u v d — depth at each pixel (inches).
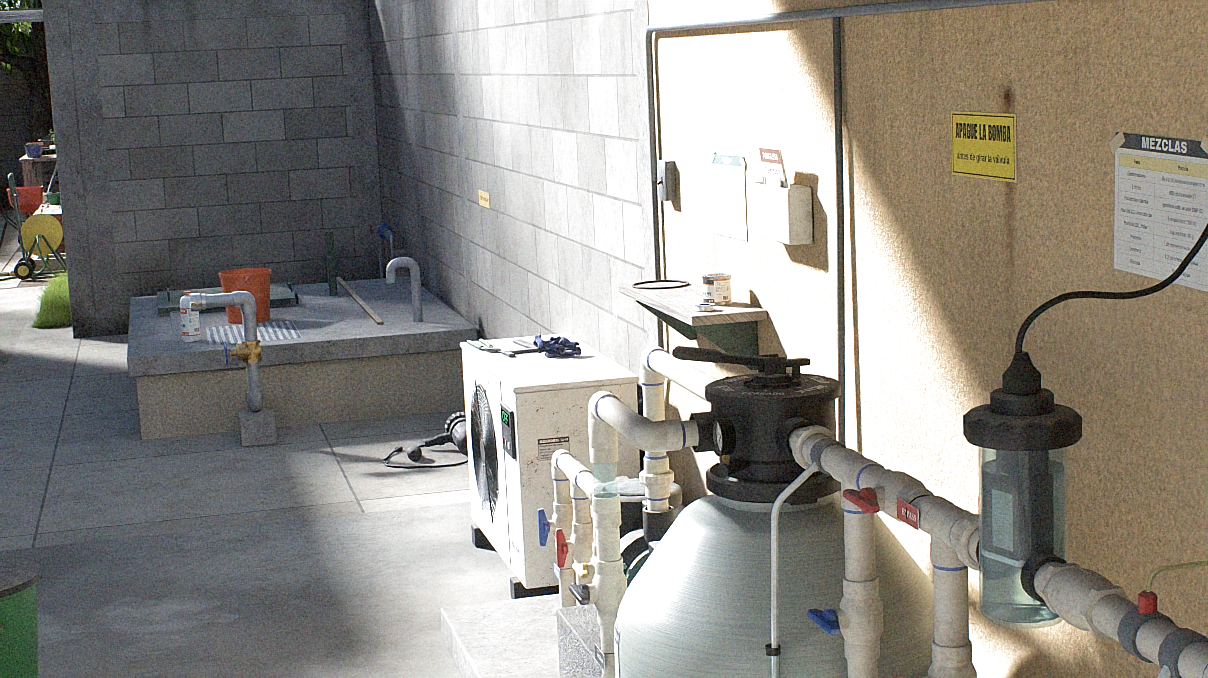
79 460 312.55
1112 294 89.78
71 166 451.45
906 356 145.30
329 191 468.13
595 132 240.10
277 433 327.80
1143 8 106.80
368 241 472.49
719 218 190.11
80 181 452.50
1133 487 112.47
